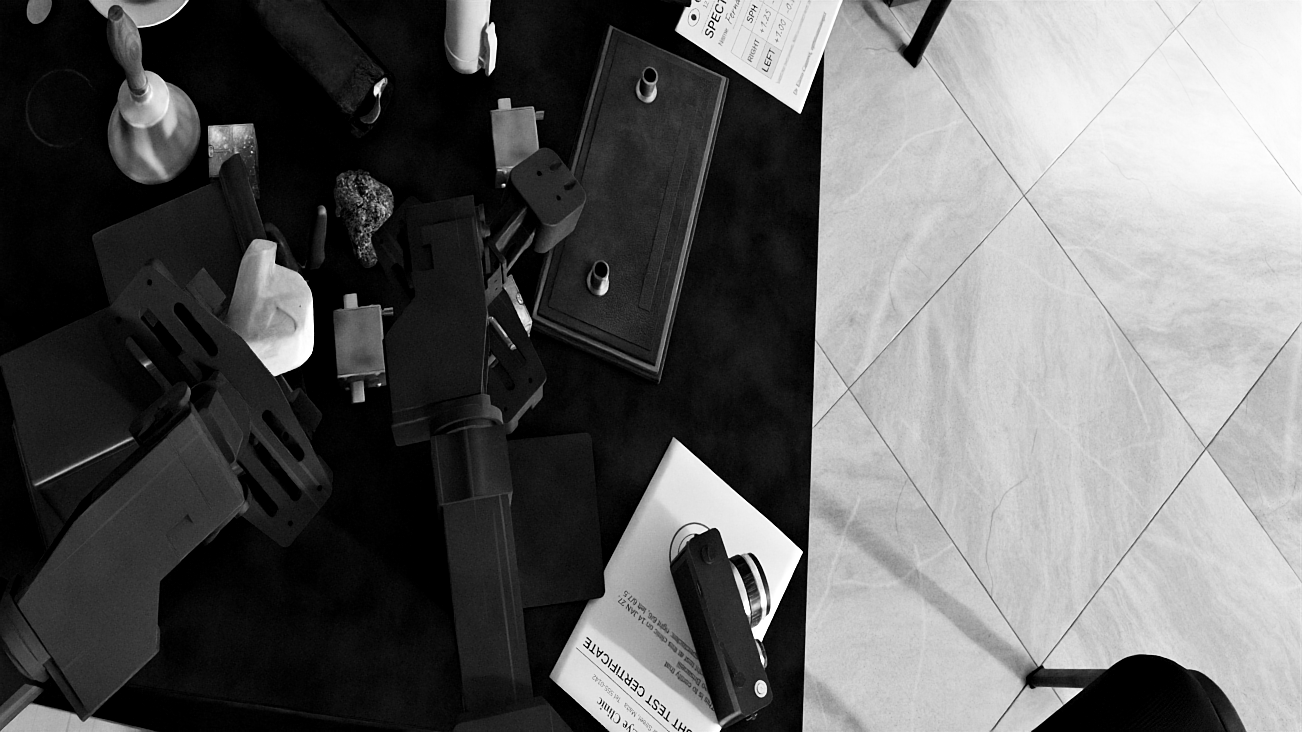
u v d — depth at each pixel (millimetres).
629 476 1168
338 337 1123
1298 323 2250
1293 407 2202
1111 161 2270
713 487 1178
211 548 1084
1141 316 2196
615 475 1165
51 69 1172
